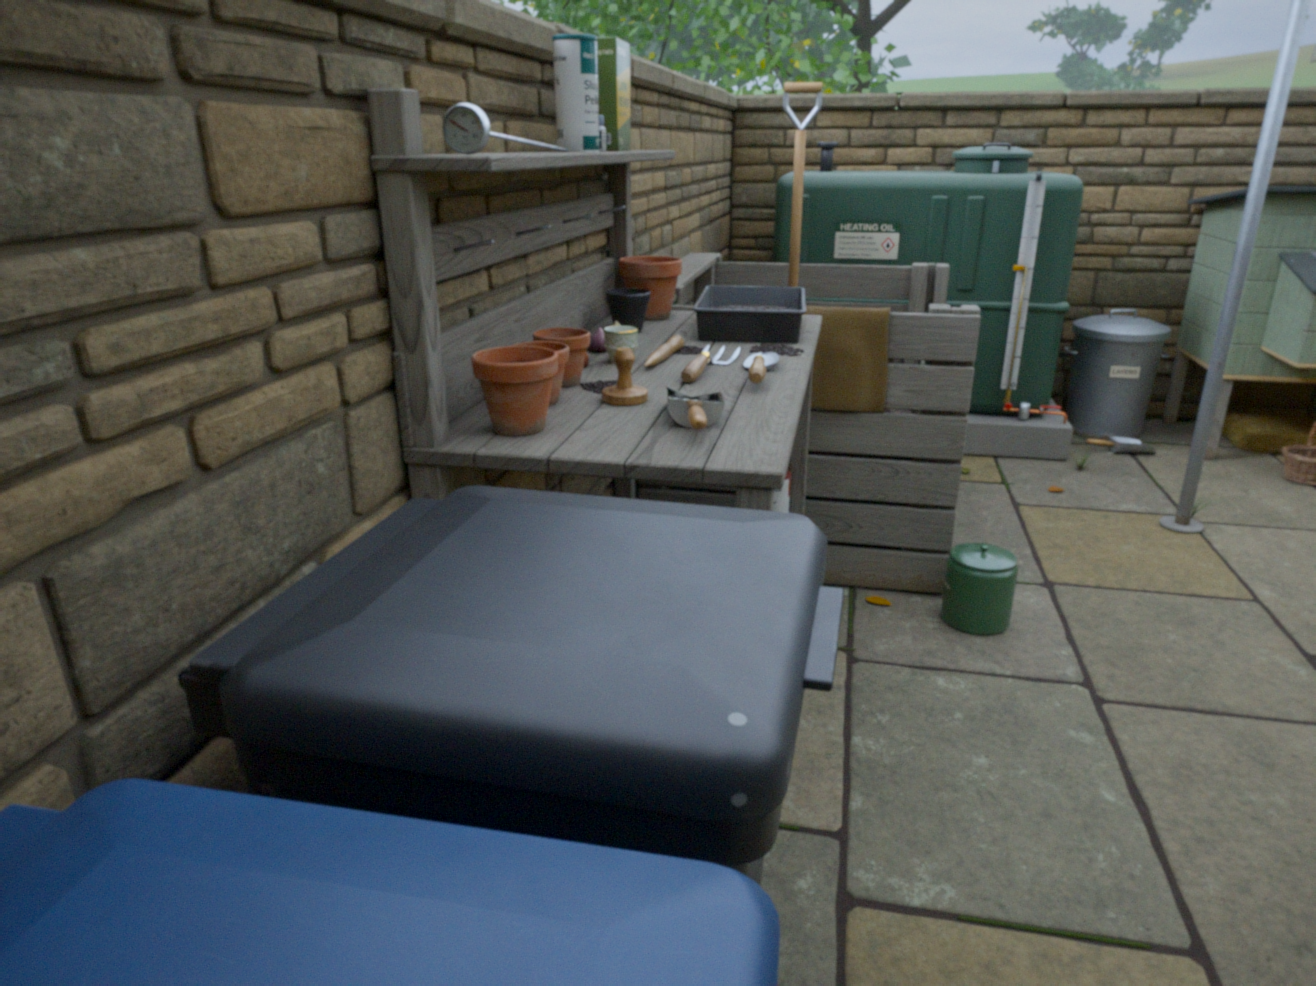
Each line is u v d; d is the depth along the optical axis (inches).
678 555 35.98
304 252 42.01
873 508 105.46
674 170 126.18
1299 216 138.74
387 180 46.98
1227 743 81.51
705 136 146.13
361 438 48.31
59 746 31.18
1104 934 61.96
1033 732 83.00
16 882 20.45
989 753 80.11
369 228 47.29
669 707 26.82
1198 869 67.39
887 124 169.13
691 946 18.82
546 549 36.51
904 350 98.36
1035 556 118.73
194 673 30.74
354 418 47.55
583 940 18.59
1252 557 118.19
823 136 171.96
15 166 27.36
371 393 49.10
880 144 170.66
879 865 67.63
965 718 84.98
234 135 36.85
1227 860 68.25
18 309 27.81
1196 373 174.00
